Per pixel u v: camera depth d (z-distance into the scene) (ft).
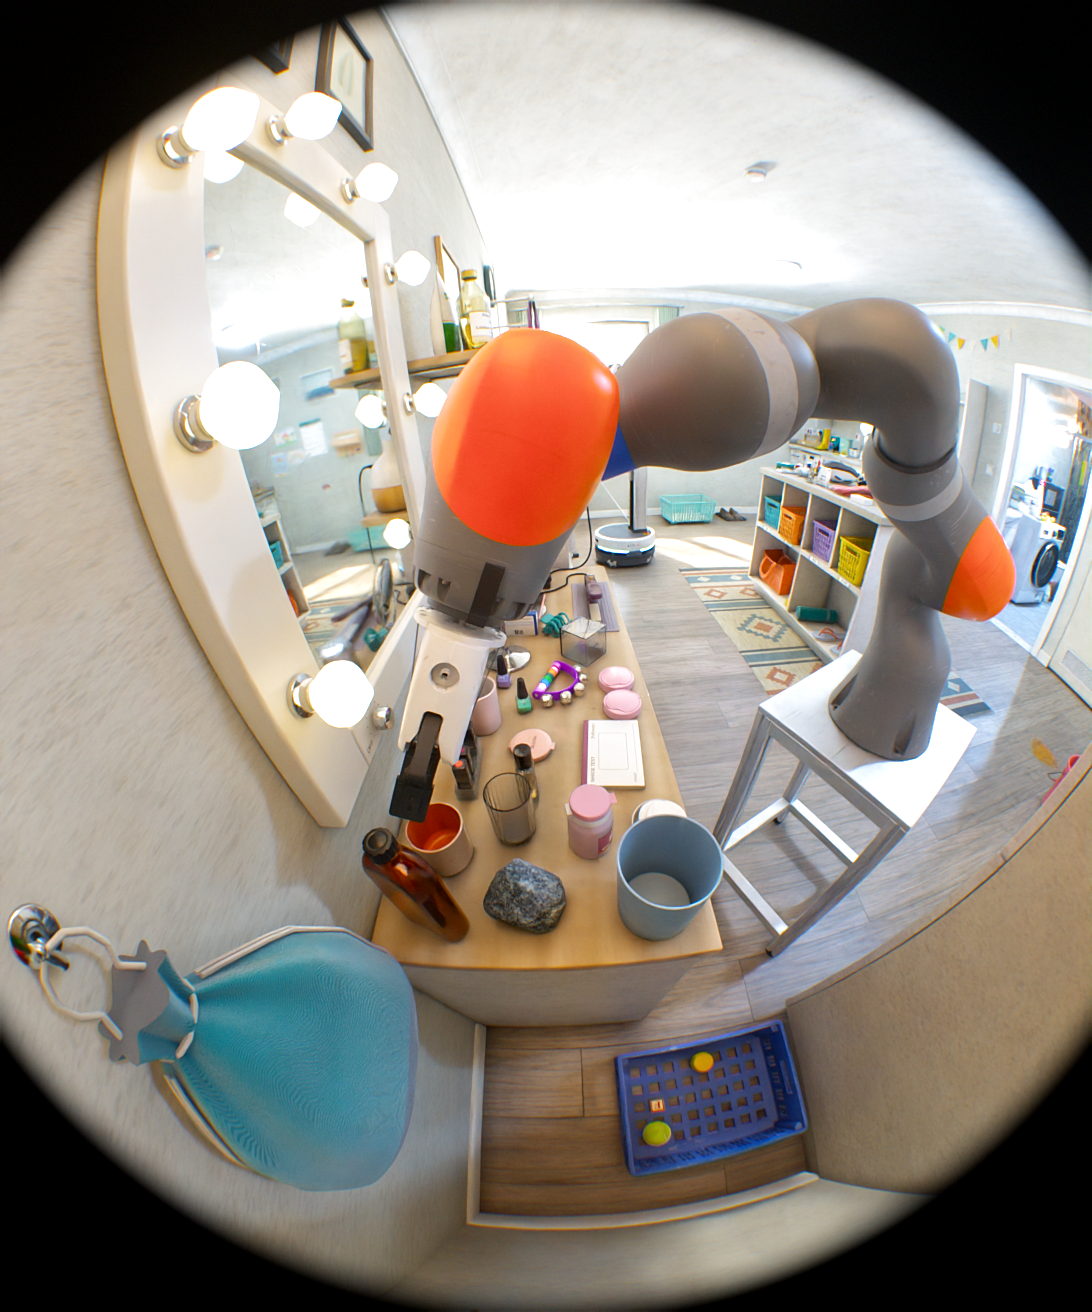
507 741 2.394
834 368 0.935
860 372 0.869
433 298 2.075
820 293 8.329
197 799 0.758
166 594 0.717
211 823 0.787
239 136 0.265
